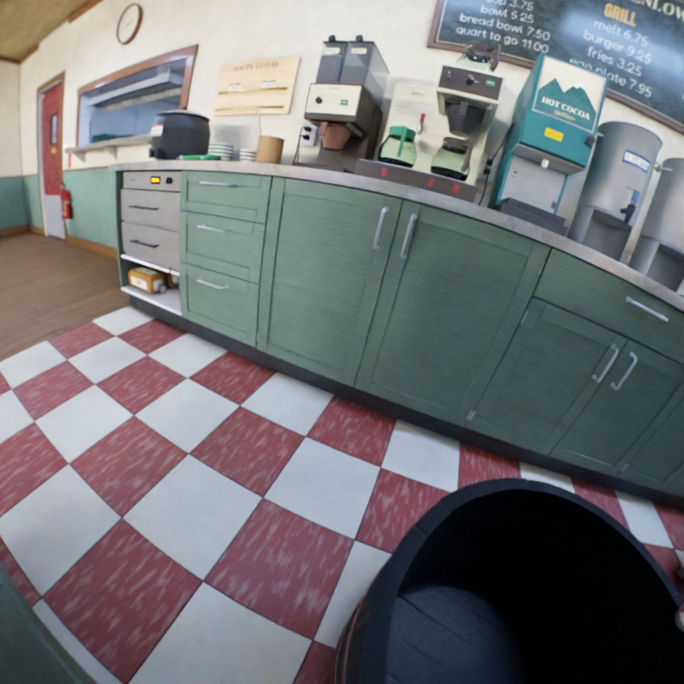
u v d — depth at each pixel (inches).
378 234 32.88
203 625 17.41
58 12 45.75
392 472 38.33
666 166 24.70
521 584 19.78
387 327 39.59
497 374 36.32
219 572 22.25
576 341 30.70
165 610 17.43
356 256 36.85
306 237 38.04
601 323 28.31
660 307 24.18
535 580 18.81
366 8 36.22
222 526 26.69
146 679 11.87
